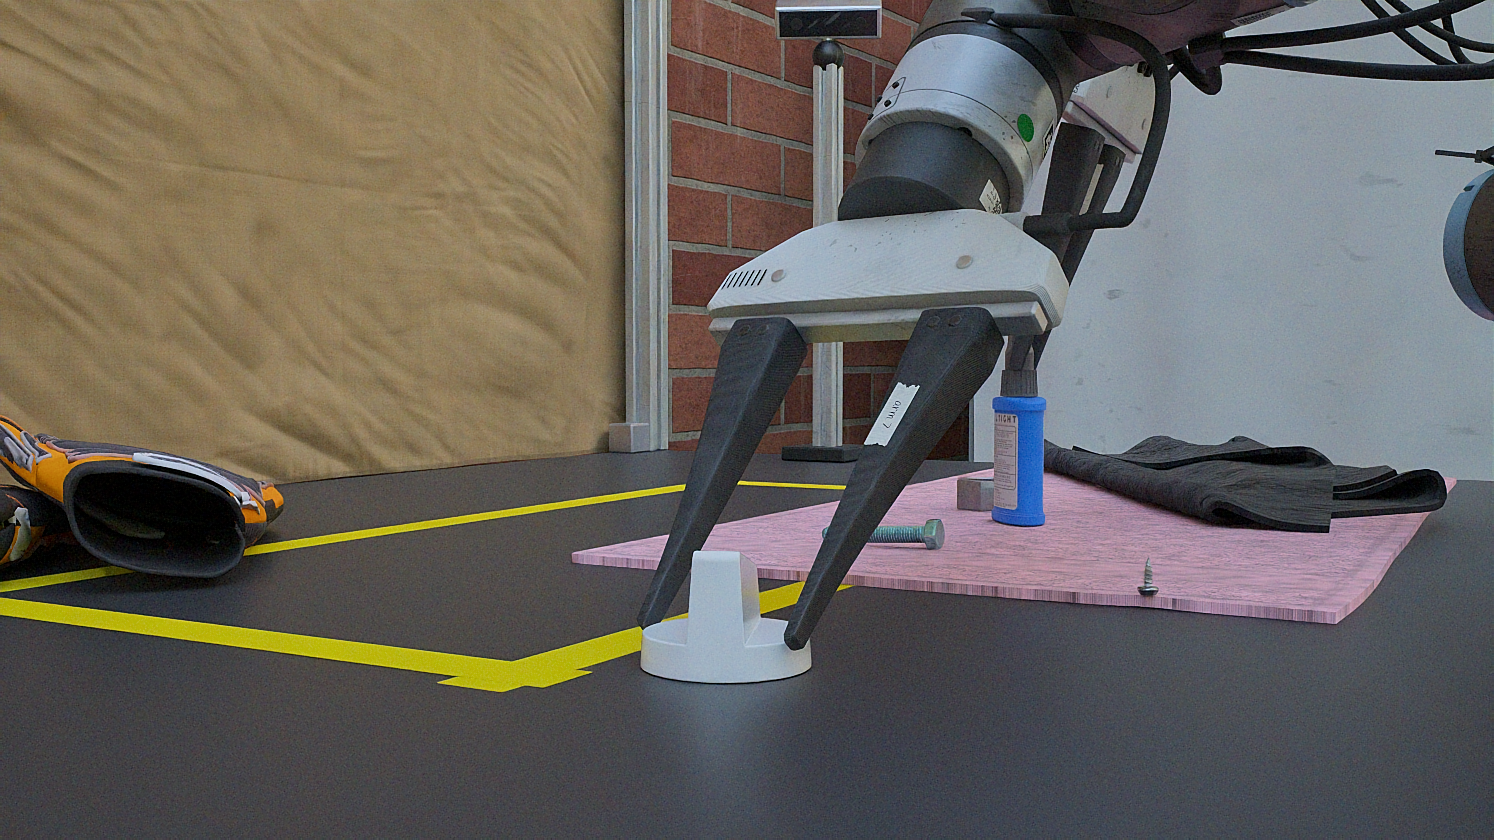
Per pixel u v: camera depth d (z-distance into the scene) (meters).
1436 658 0.447
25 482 0.639
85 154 0.919
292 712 0.380
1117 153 0.761
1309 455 0.949
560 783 0.317
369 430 1.141
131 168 0.944
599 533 0.762
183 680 0.417
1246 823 0.290
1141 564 0.619
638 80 1.405
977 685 0.411
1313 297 1.747
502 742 0.351
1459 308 1.661
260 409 1.039
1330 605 0.517
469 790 0.312
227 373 1.014
